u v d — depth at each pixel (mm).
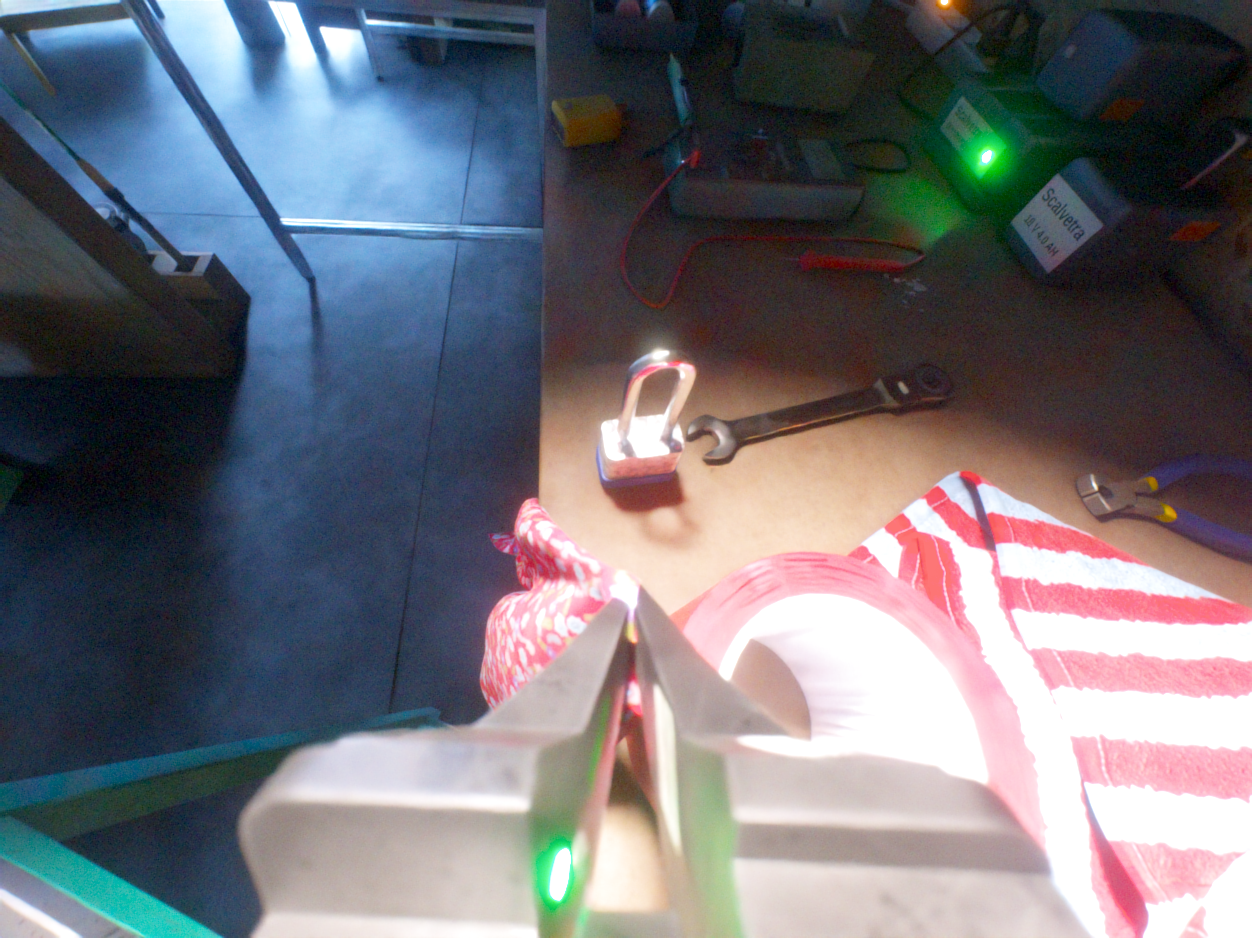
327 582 1070
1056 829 195
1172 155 408
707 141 395
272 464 1195
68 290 998
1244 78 388
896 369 338
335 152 1847
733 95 516
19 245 896
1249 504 308
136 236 1107
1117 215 339
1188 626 228
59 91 1873
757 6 494
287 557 1088
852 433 306
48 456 1151
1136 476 311
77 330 1102
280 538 1107
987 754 132
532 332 1490
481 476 1233
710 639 140
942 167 470
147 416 1227
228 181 1705
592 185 411
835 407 306
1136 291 410
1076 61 394
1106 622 231
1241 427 342
